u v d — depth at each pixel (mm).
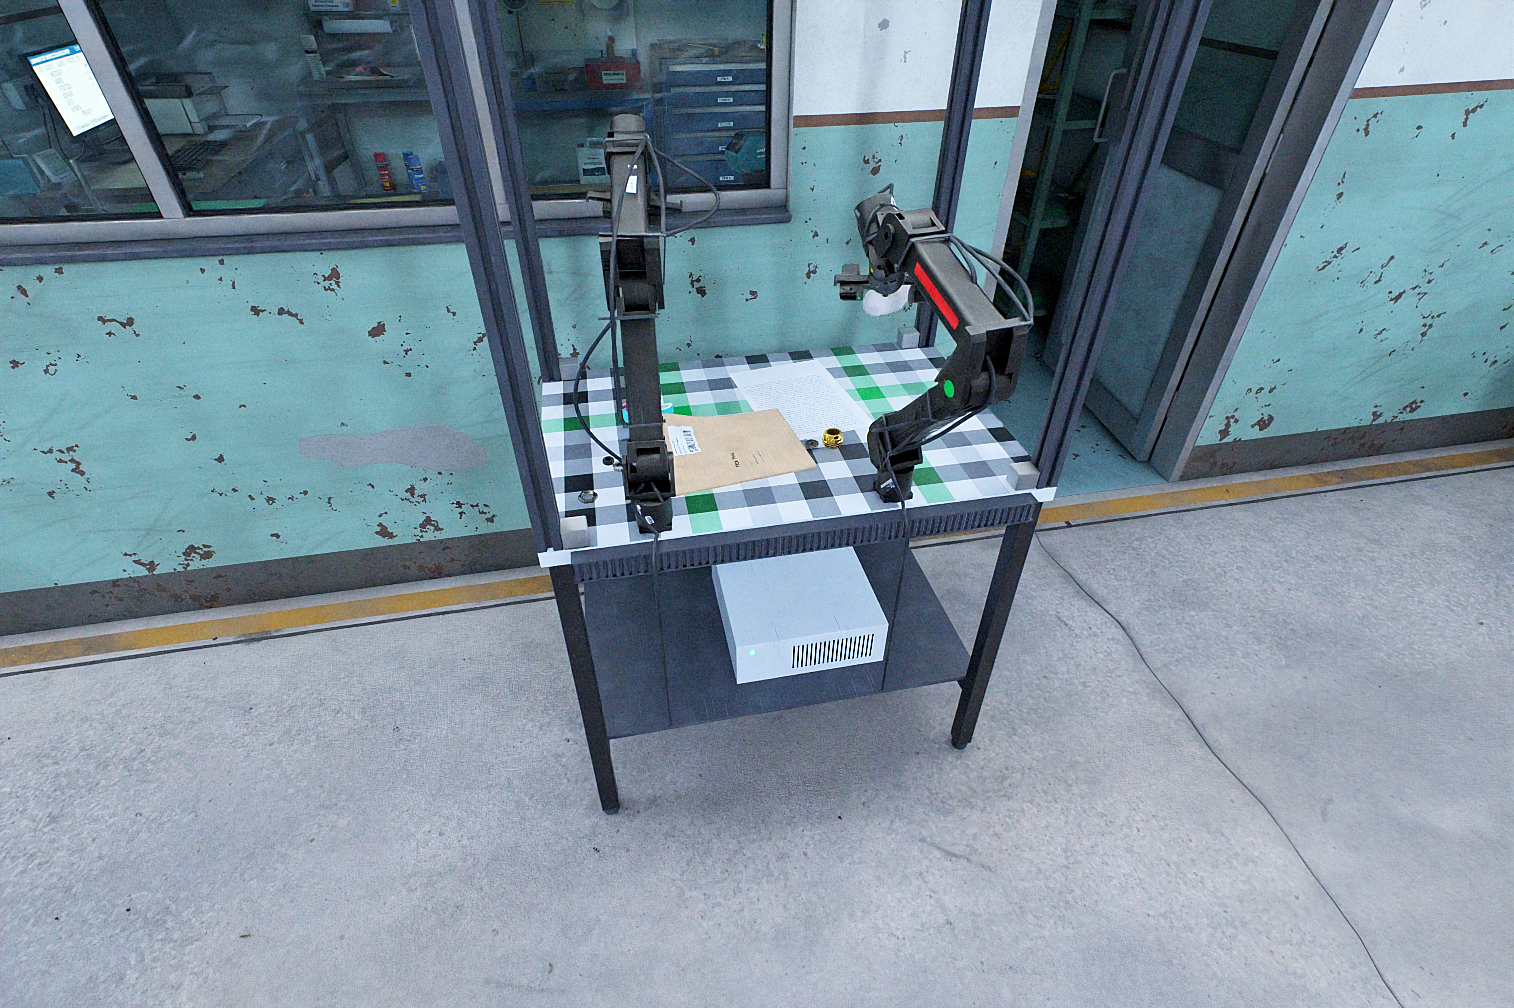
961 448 1424
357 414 1913
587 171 4730
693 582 1938
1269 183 2148
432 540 2191
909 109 1738
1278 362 2438
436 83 786
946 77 1713
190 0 4076
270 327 1744
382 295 1750
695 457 1389
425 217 1701
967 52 1393
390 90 3970
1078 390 1209
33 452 1811
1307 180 2063
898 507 1282
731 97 4324
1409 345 2509
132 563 2041
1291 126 2064
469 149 828
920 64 1685
